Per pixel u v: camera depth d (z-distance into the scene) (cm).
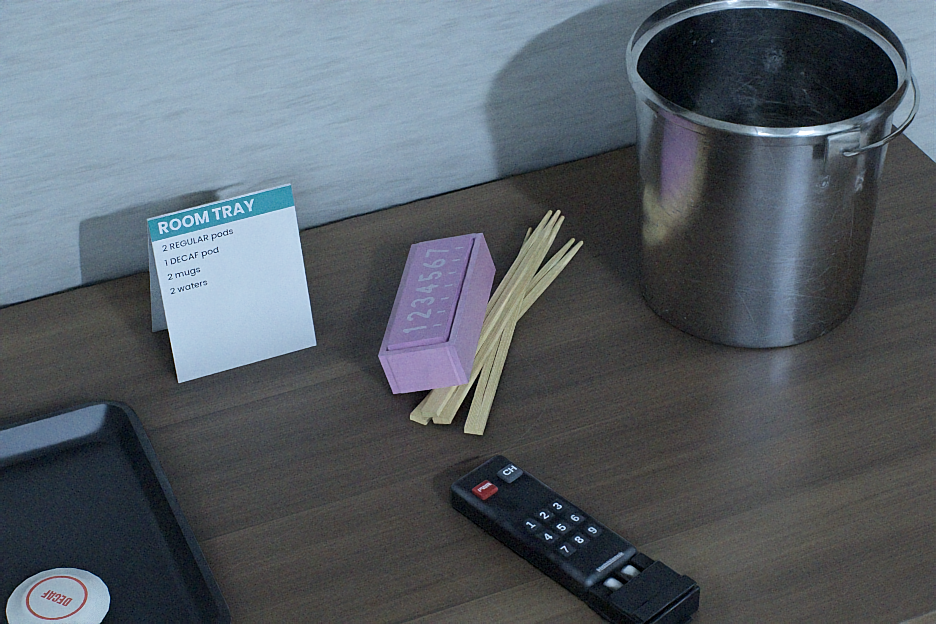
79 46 140.0
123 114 144.5
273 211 138.8
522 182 159.1
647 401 138.4
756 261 137.5
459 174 159.9
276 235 139.5
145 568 126.0
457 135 157.6
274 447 135.2
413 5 149.2
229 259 138.8
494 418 137.2
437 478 132.7
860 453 134.0
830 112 147.2
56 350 143.5
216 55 144.9
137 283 149.5
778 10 144.9
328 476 132.9
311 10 145.9
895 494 130.9
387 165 156.5
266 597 124.5
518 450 134.7
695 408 137.8
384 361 137.5
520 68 156.4
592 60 158.8
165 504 128.2
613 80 160.8
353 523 129.5
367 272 150.2
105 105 143.5
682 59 145.6
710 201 135.5
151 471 130.5
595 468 133.2
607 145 164.3
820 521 129.0
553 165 163.2
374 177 156.7
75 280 150.9
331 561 126.8
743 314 140.6
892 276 149.0
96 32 139.9
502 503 127.8
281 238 139.7
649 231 142.2
